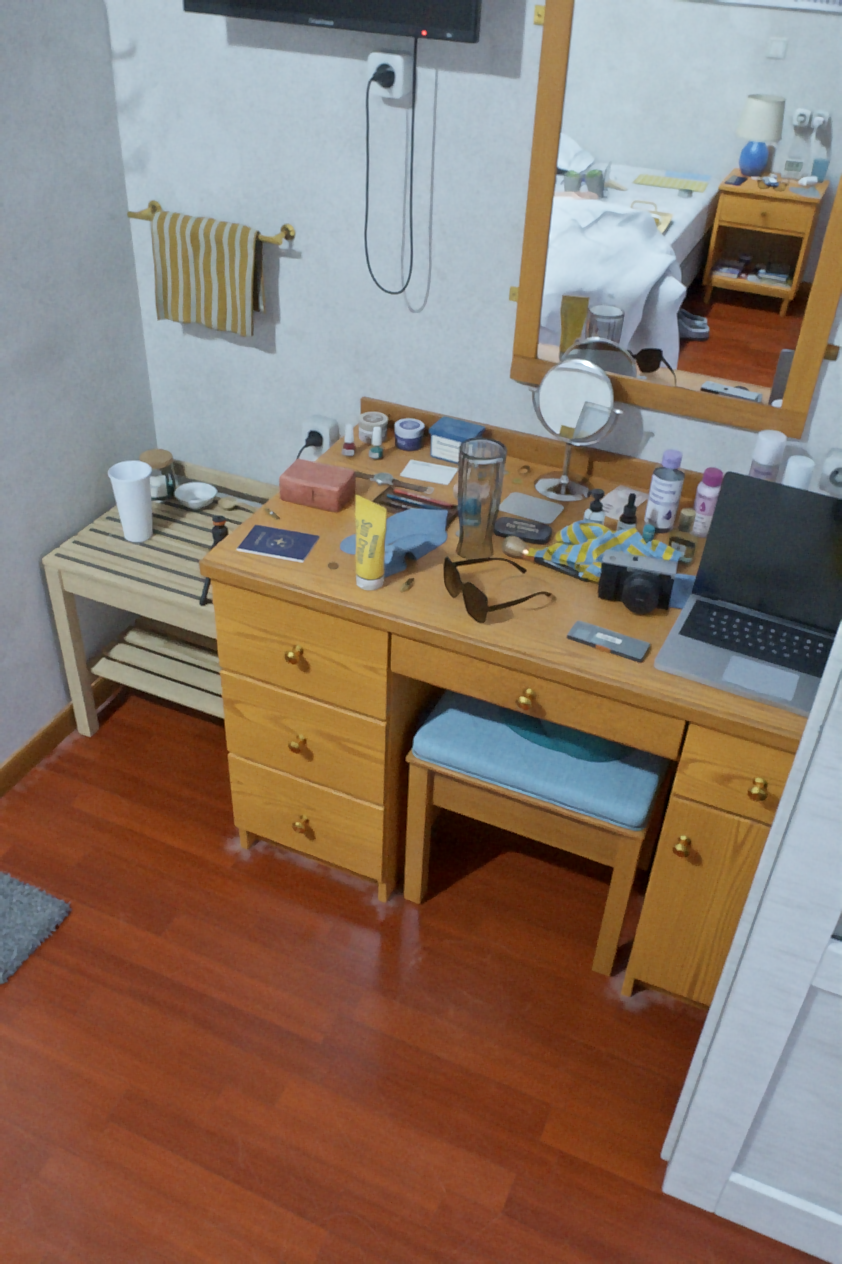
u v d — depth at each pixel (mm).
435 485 2086
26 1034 1932
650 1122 1842
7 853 2269
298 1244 1662
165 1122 1811
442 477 2109
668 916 1851
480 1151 1791
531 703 1680
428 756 1937
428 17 1696
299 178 2072
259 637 1896
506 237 1966
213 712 2393
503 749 1915
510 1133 1817
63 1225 1672
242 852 2295
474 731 1949
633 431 2070
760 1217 1663
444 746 1922
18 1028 1941
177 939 2109
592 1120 1841
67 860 2259
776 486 1683
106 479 2455
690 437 2029
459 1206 1717
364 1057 1921
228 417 2465
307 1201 1715
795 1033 1425
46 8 1919
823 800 1182
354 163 2010
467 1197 1729
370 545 1734
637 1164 1783
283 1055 1918
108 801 2400
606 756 1888
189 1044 1928
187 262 2185
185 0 1844
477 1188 1741
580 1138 1815
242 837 2283
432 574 1833
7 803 2384
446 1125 1825
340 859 2152
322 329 2234
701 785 1663
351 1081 1883
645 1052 1949
